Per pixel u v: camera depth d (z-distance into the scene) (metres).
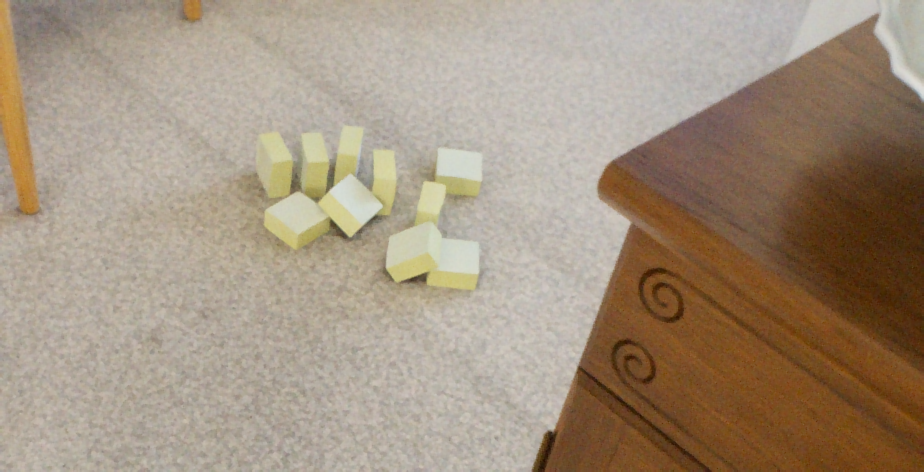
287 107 2.281
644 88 2.373
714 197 0.841
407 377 1.883
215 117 2.252
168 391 1.842
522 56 2.419
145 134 2.212
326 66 2.366
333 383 1.868
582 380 1.024
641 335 0.939
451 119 2.284
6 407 1.807
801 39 1.204
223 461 1.765
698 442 0.947
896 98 0.923
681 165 0.861
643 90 2.369
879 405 0.801
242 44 2.397
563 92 2.353
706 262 0.828
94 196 2.102
